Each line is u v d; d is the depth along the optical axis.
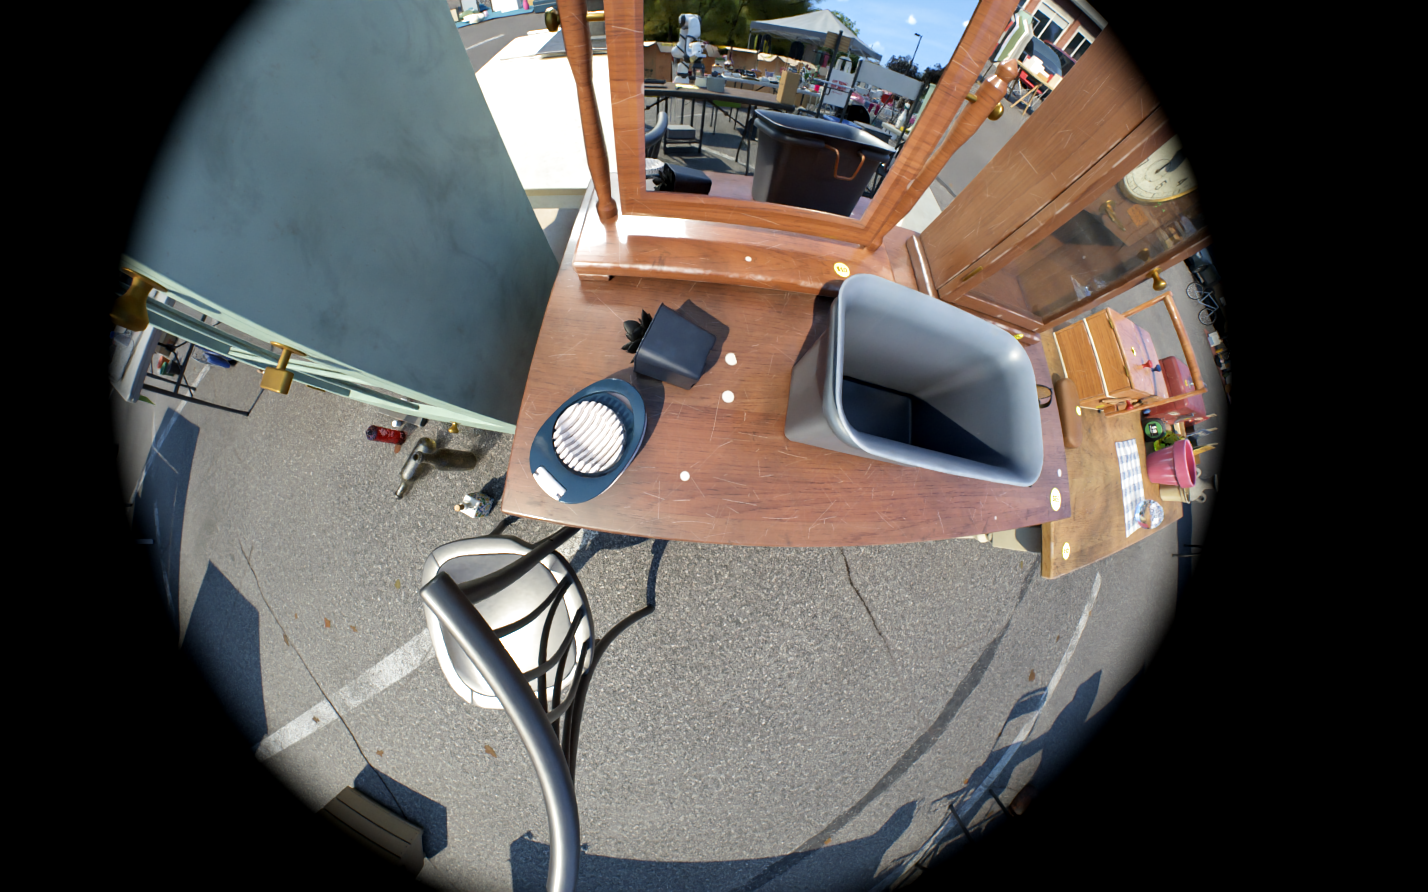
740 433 0.294
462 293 0.309
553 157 0.544
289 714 0.545
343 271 0.161
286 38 0.062
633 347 0.266
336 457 1.016
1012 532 0.439
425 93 0.183
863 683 0.817
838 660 0.856
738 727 0.774
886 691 0.797
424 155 0.209
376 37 0.116
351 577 0.860
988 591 0.908
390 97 0.152
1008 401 0.186
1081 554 0.311
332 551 0.883
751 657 0.869
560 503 0.267
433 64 0.177
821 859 0.490
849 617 0.910
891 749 0.696
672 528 0.264
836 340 0.187
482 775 0.637
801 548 0.998
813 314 0.340
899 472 0.284
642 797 0.657
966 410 0.227
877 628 0.891
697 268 0.314
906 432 0.294
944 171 1.837
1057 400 0.403
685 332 0.265
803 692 0.818
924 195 0.566
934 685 0.785
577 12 0.138
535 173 0.526
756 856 0.527
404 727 0.667
